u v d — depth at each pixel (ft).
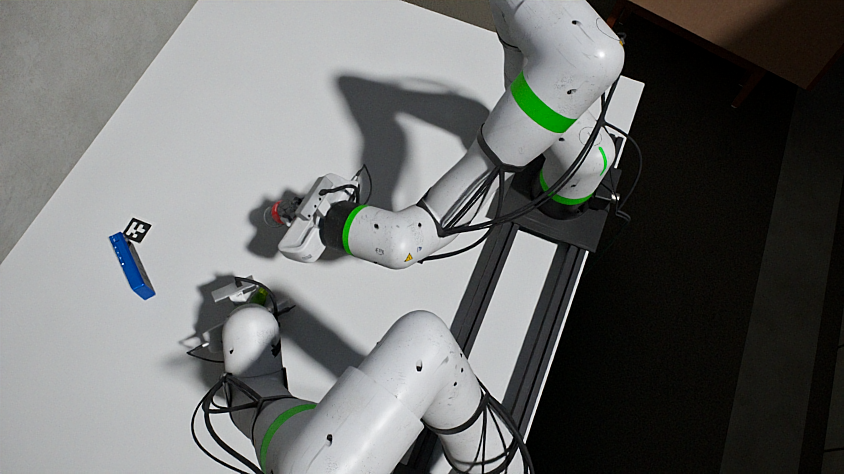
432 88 5.579
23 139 4.994
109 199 5.052
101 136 5.285
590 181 4.405
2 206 5.046
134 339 4.603
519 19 3.186
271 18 5.846
